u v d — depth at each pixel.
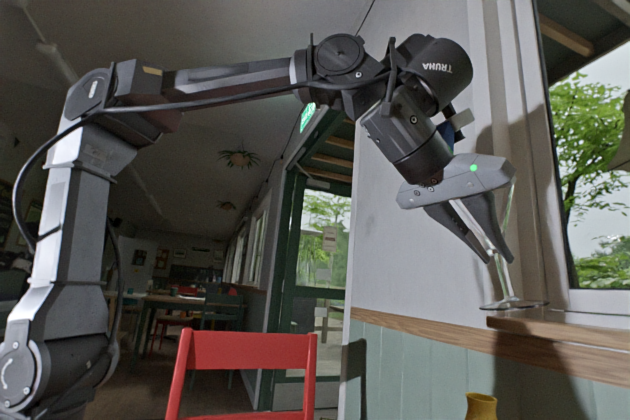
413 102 0.273
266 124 2.869
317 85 0.290
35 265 0.294
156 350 3.986
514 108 0.673
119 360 3.363
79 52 2.120
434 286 0.747
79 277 0.303
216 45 1.950
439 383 0.671
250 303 3.505
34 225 1.623
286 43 1.888
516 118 0.664
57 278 0.287
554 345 0.466
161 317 3.883
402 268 0.885
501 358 0.546
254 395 2.466
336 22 1.707
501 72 0.713
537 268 0.565
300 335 0.850
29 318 0.261
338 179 3.614
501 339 0.550
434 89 0.269
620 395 0.381
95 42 2.014
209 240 10.533
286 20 1.723
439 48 0.273
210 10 1.700
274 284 2.619
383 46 1.270
